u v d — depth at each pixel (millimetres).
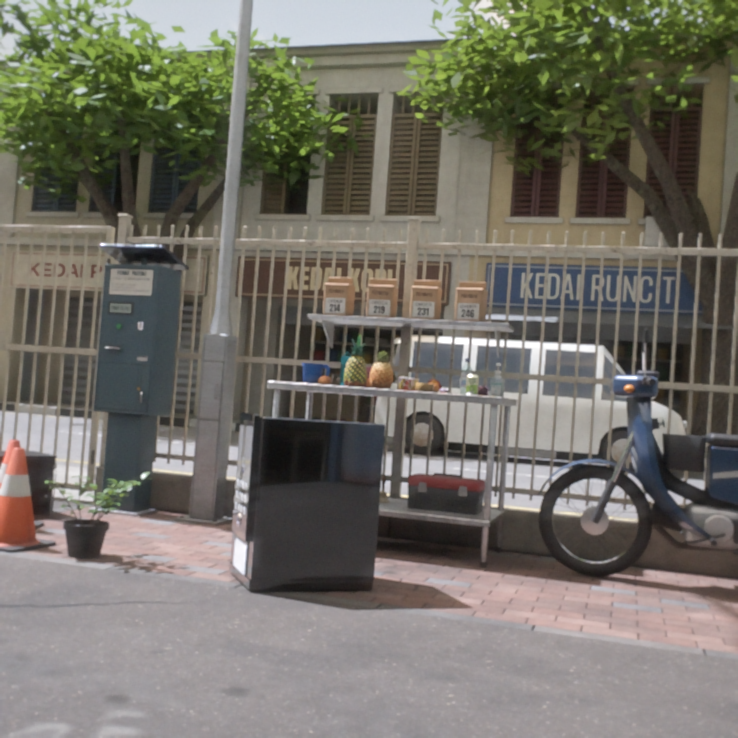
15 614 3033
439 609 3561
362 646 2949
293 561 3668
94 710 2208
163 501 5739
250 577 3615
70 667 2520
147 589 3536
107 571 3813
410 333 5378
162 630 2964
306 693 2446
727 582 4627
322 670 2659
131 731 2093
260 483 3620
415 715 2336
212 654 2739
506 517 5113
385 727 2235
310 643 2940
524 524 5083
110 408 5520
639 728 2360
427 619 3378
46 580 3565
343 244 5539
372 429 3796
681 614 3785
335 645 2938
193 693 2381
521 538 5083
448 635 3168
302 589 3682
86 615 3085
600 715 2440
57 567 3820
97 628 2932
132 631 2926
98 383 5553
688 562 4824
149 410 5443
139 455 5510
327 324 5389
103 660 2604
